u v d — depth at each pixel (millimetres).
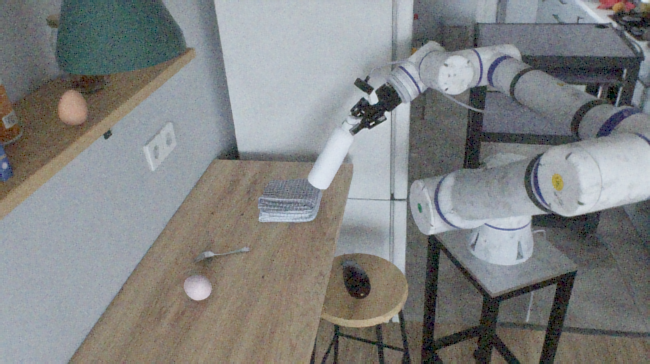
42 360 1047
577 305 2415
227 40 1765
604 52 2262
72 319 1136
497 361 2171
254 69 1804
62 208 1090
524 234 1513
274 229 1498
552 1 4583
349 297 1623
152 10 655
